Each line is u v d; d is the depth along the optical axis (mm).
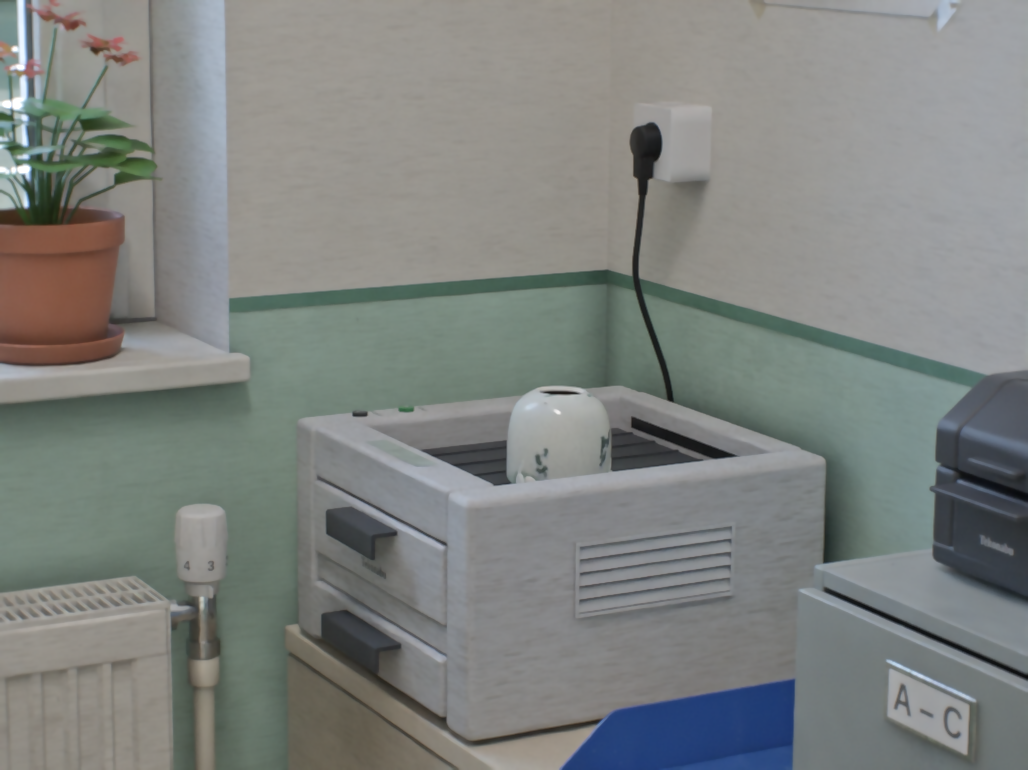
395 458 2203
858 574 1627
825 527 2282
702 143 2393
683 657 2186
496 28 2483
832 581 1631
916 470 2152
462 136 2487
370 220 2455
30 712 2236
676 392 2495
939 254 2097
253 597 2467
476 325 2534
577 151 2554
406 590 2173
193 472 2411
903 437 2164
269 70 2374
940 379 2111
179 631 2435
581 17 2528
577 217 2568
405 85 2446
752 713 2070
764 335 2344
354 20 2407
